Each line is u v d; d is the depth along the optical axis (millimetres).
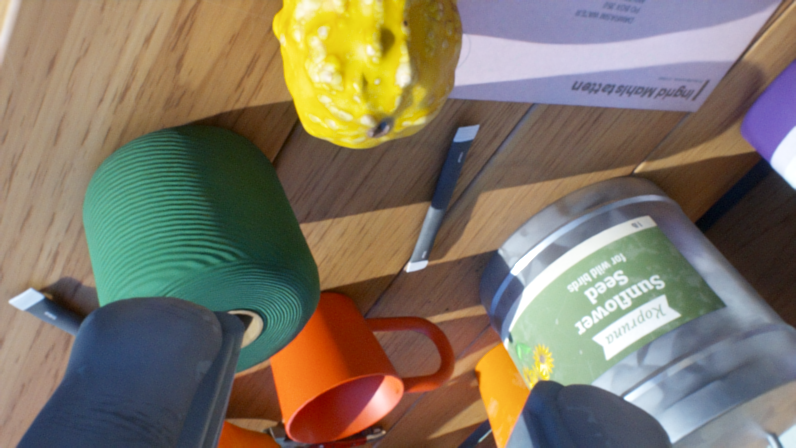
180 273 240
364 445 609
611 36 349
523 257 440
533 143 392
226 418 481
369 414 426
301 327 287
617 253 412
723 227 548
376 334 478
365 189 365
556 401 69
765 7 381
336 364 378
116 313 61
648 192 449
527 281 436
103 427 50
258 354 287
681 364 369
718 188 518
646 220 426
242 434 457
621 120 409
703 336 375
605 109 395
